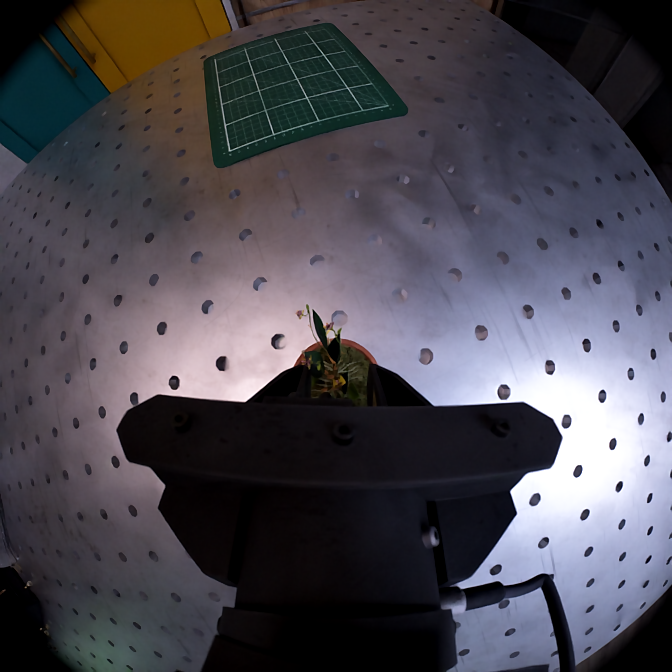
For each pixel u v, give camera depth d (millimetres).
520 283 225
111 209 275
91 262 264
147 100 314
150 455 55
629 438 191
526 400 209
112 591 198
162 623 190
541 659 149
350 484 53
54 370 247
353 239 242
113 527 213
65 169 309
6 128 340
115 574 203
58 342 252
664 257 215
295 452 59
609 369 205
